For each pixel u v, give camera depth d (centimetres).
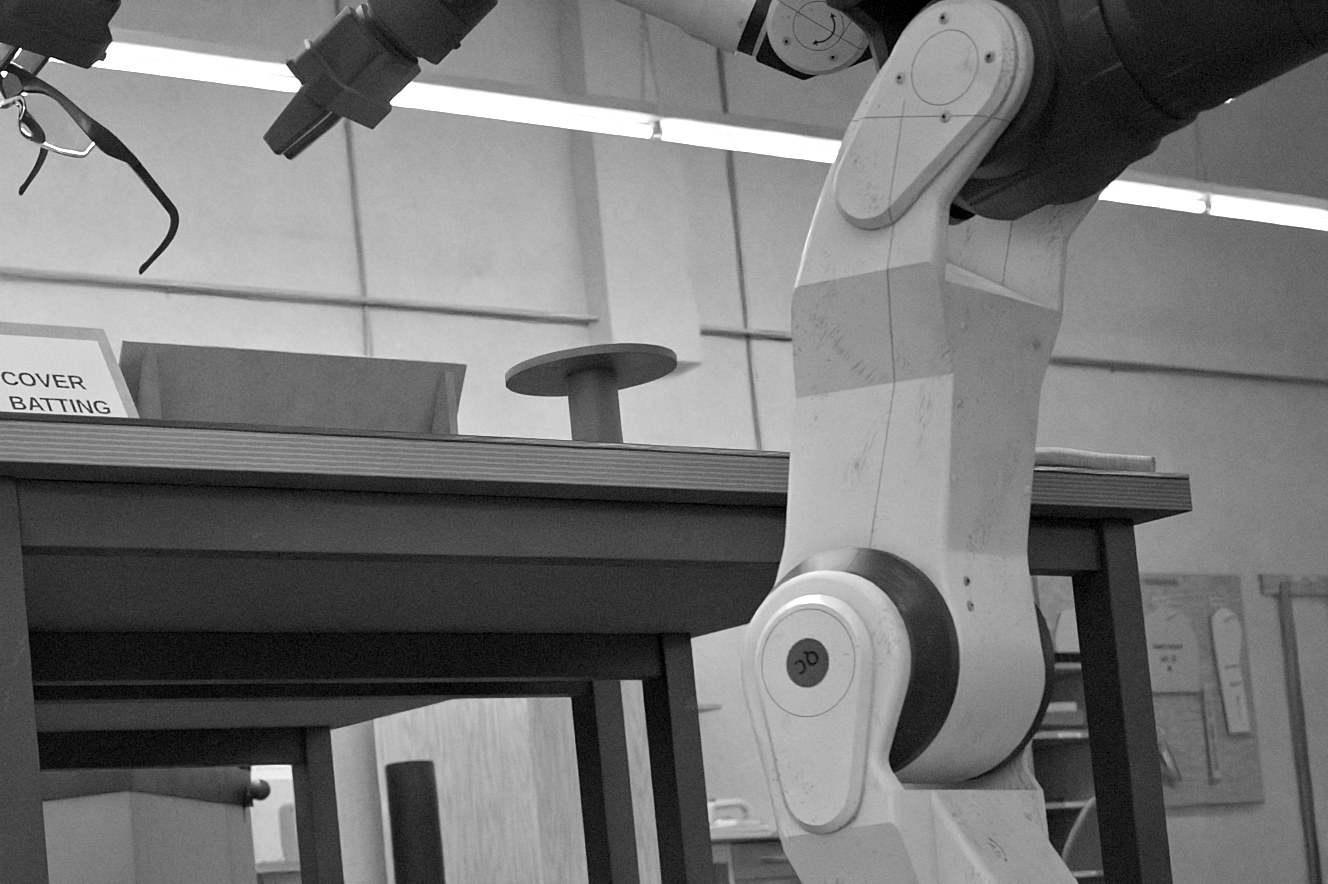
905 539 153.9
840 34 188.6
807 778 153.5
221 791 413.0
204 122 826.0
